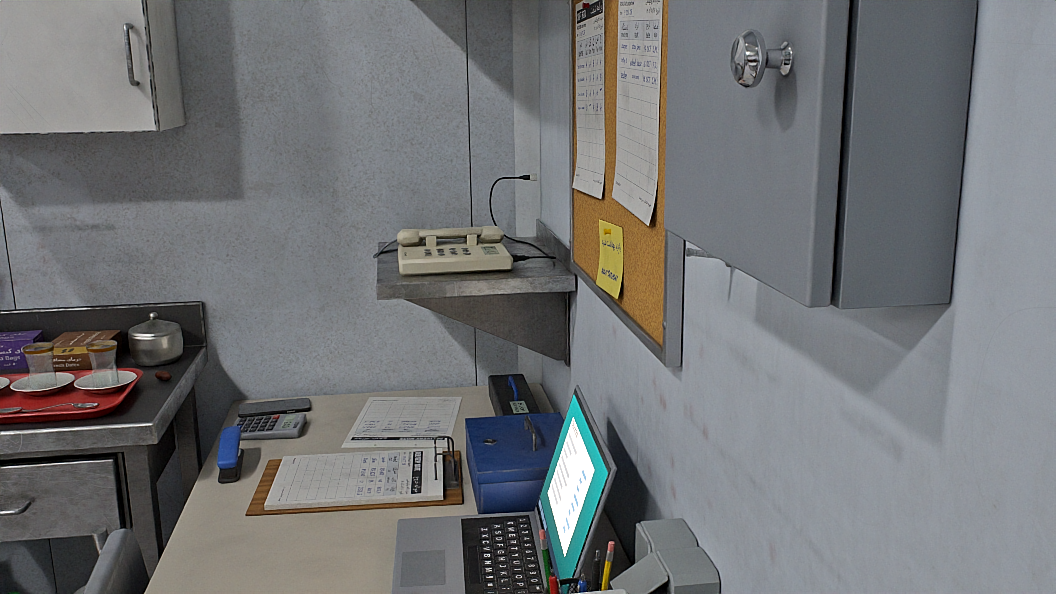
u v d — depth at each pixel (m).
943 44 0.530
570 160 1.633
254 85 2.016
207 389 2.151
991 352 0.535
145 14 1.720
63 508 1.685
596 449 1.280
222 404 2.164
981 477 0.549
